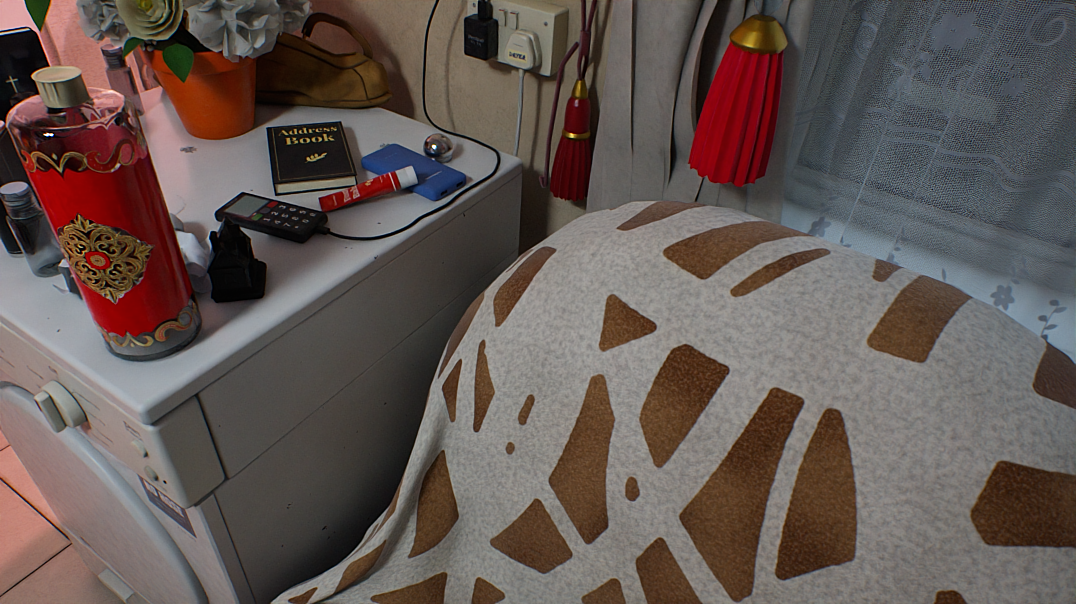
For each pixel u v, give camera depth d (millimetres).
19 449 1026
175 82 933
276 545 871
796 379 637
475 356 792
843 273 665
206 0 858
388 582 799
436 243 913
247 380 714
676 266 700
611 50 817
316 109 1104
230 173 936
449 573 841
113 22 887
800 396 633
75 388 698
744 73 671
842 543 622
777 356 645
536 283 768
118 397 629
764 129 701
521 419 761
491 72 1087
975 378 597
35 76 516
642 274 706
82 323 694
